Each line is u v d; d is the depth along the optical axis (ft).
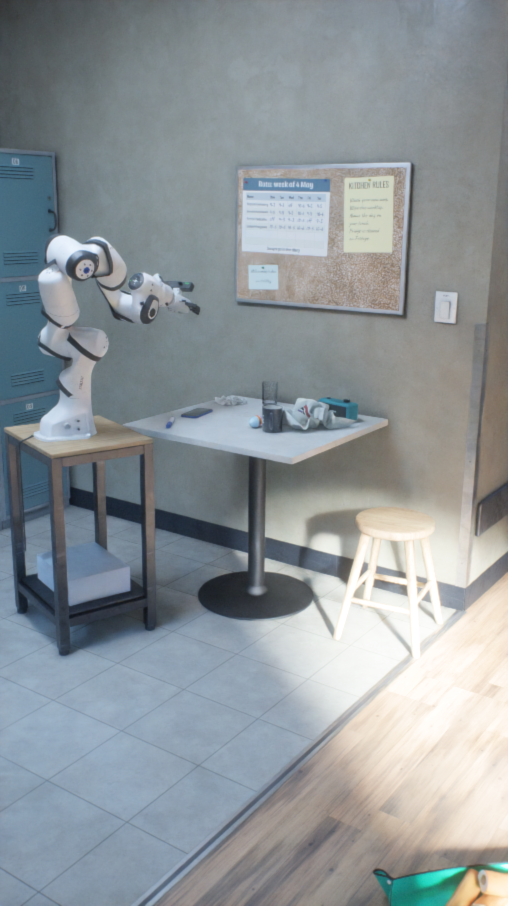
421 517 10.782
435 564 11.745
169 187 12.937
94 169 13.687
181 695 9.535
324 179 11.367
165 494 14.284
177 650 10.507
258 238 12.160
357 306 11.519
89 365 10.250
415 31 10.403
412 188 10.829
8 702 9.356
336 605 11.764
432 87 10.428
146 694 9.545
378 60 10.733
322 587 12.321
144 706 9.314
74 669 10.043
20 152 13.406
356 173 11.133
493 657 10.440
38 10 13.655
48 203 14.008
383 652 10.524
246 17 11.632
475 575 11.840
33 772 8.202
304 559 12.947
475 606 11.789
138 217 13.389
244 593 11.924
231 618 11.349
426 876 6.805
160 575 12.653
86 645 10.598
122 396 14.370
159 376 13.823
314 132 11.422
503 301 11.032
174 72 12.462
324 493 12.517
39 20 13.686
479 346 10.762
